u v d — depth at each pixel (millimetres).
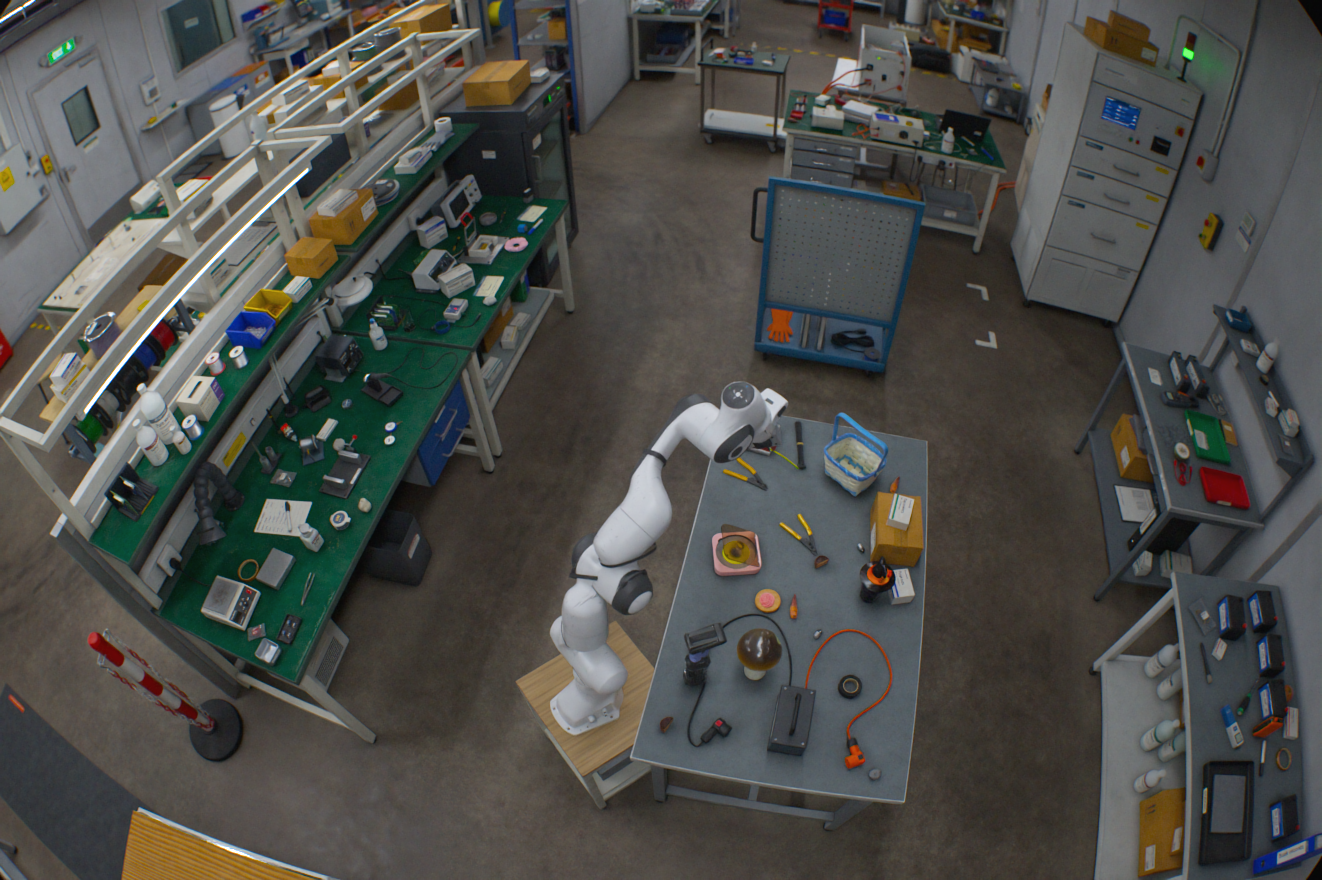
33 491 3306
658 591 2939
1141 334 3601
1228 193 2477
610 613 2875
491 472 3357
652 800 2356
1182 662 1783
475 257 3227
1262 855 1232
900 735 1741
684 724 1799
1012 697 2525
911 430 3483
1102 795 2069
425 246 3324
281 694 2442
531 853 2215
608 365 3826
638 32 6583
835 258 3176
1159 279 3358
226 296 2279
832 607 2015
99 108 4726
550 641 2794
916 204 2816
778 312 3880
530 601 2915
